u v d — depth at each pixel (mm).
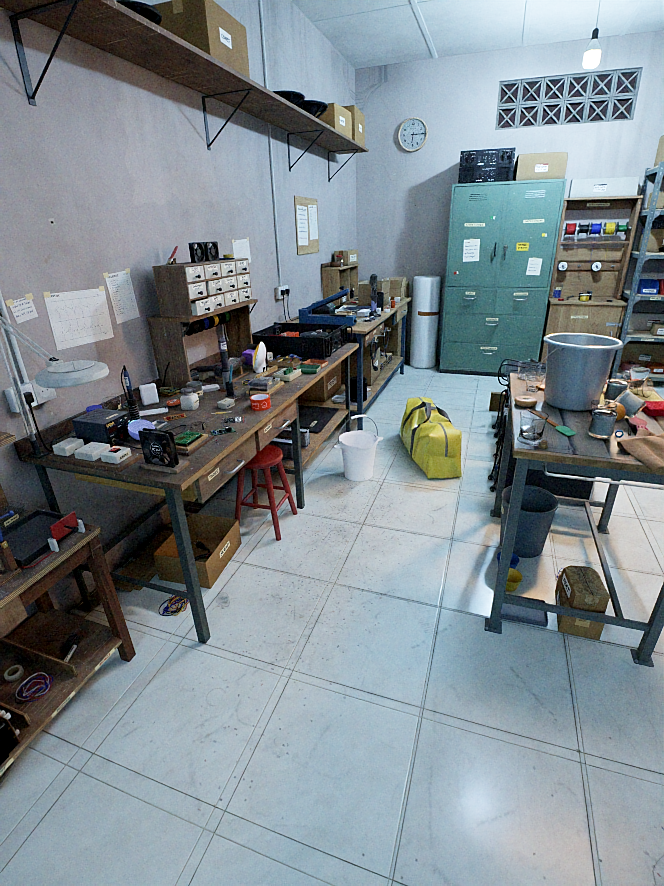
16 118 1529
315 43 3692
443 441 2883
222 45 2034
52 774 1373
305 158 3780
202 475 1633
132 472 1537
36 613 1815
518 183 4205
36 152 1614
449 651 1759
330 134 3499
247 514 2678
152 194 2189
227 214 2810
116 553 2245
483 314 4794
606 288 4705
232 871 1148
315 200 4059
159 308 2336
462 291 4768
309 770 1374
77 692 1634
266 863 1162
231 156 2773
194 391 2158
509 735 1451
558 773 1339
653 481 1404
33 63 1556
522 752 1400
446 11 3447
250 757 1414
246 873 1143
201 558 2313
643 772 1328
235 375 2536
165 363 2322
